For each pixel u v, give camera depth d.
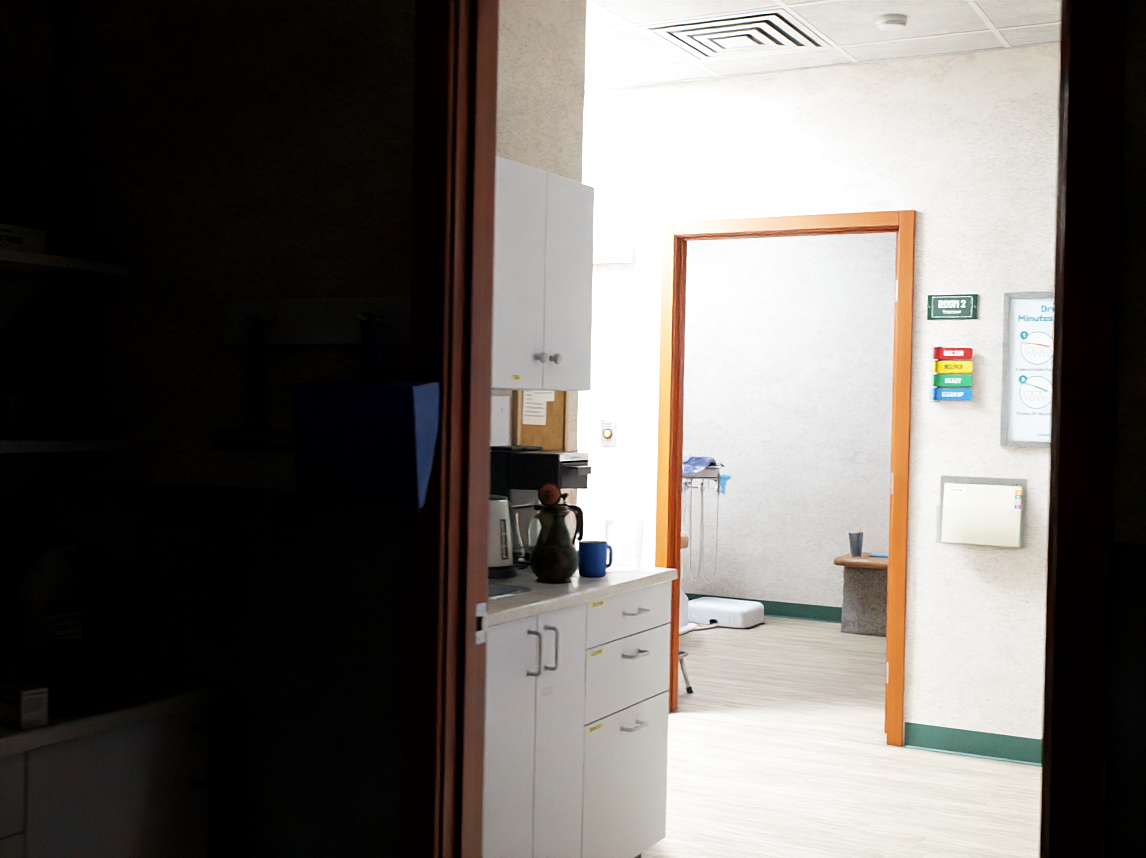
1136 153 1.776
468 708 2.329
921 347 5.575
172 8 2.577
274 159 2.461
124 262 2.639
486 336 2.372
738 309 9.100
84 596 2.591
